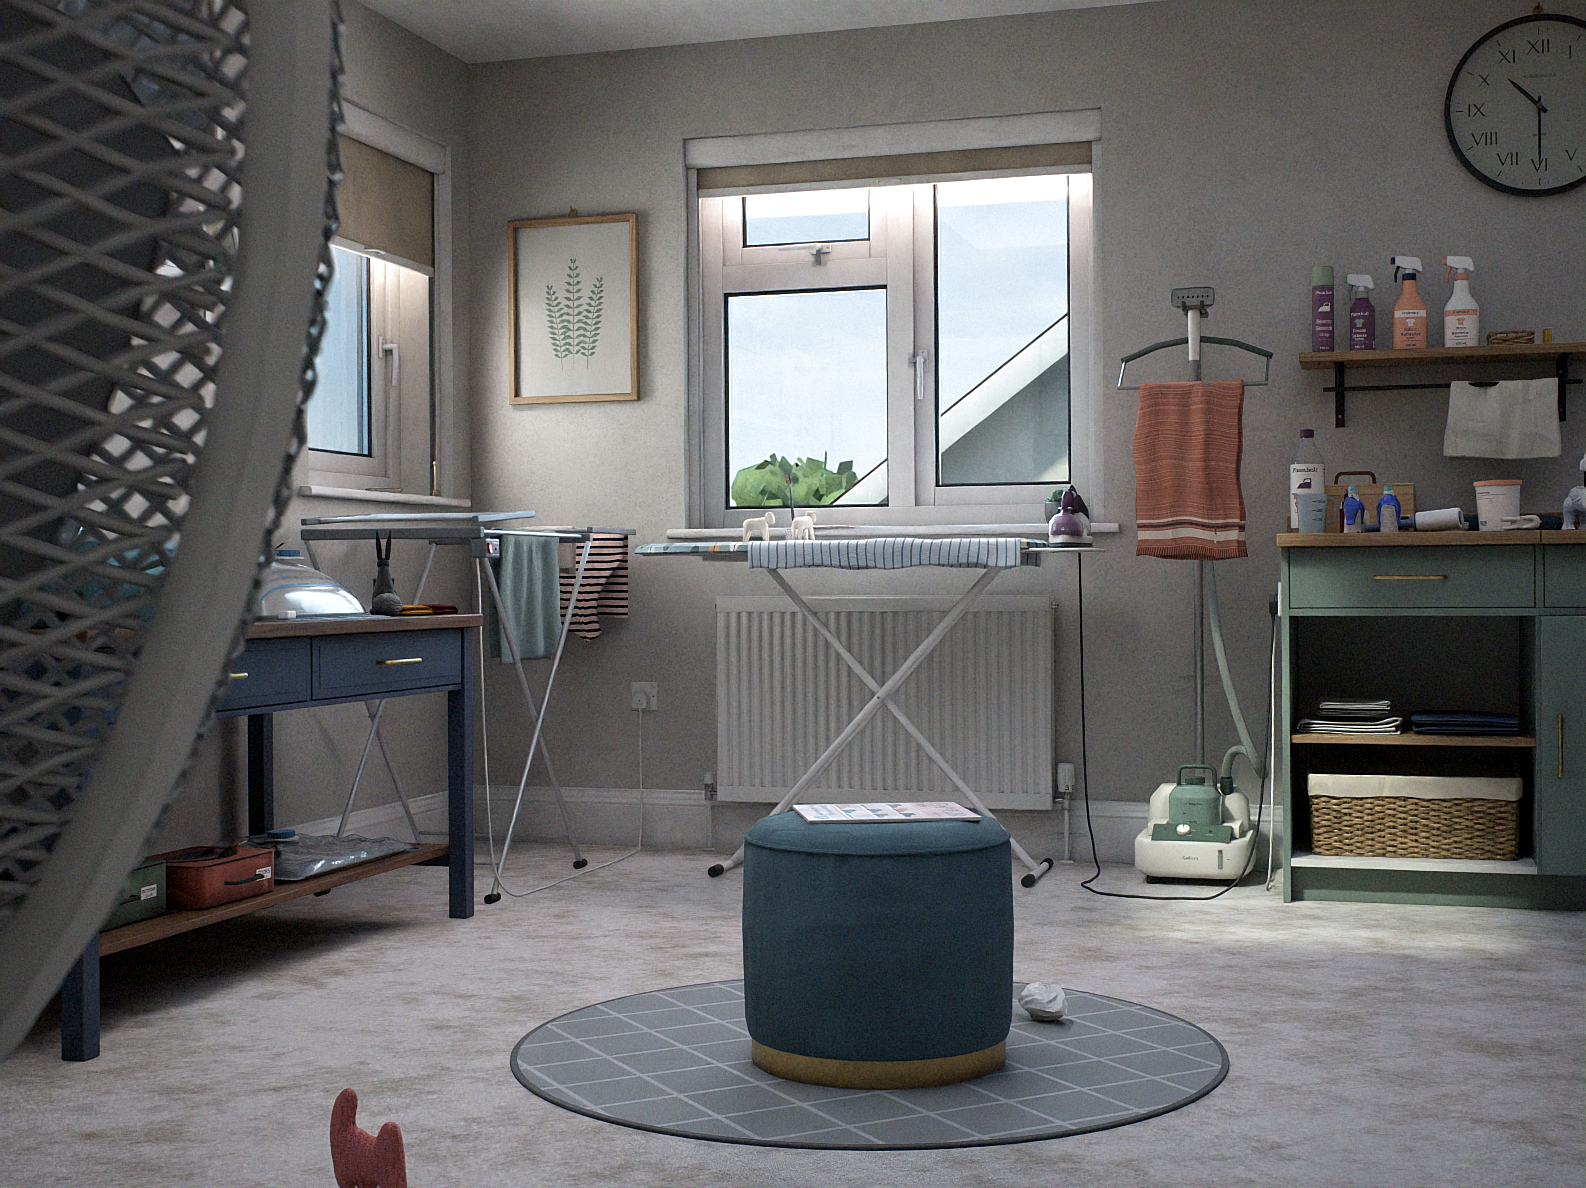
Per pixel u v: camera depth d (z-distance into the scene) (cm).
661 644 587.0
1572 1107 291.4
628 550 589.9
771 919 308.8
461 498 598.5
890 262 584.4
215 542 29.0
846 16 556.8
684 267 586.2
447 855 464.6
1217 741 540.3
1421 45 524.3
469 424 604.1
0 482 27.6
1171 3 543.2
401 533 485.2
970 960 305.2
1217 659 503.2
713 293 600.4
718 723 572.5
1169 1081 305.9
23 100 27.1
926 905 301.6
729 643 571.5
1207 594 510.2
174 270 434.9
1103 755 549.3
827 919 302.3
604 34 573.4
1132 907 471.7
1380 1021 348.8
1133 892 494.3
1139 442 516.3
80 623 28.5
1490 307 519.5
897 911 300.7
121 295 27.7
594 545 581.1
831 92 571.3
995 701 548.5
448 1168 264.8
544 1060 322.0
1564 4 514.1
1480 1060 320.1
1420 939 427.5
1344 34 530.0
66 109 31.5
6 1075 316.8
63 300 27.4
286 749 501.7
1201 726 528.7
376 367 587.7
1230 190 538.8
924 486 583.6
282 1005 368.2
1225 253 539.2
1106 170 548.5
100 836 30.0
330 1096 302.5
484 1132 282.0
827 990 302.4
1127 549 547.2
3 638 28.2
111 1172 264.0
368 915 467.6
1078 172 555.1
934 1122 283.6
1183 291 519.6
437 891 503.4
